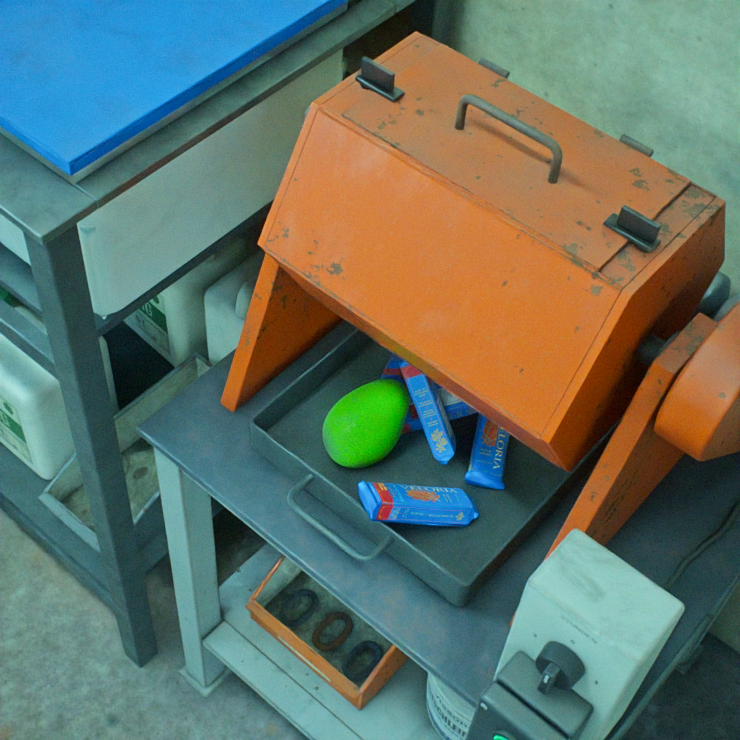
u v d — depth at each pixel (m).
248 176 1.231
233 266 1.694
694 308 1.034
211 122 1.057
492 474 1.137
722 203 0.895
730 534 1.138
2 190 0.992
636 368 0.985
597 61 1.253
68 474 1.612
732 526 1.144
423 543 1.114
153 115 1.030
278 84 1.100
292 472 1.143
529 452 1.185
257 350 1.167
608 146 0.924
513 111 0.946
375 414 1.116
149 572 1.587
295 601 1.554
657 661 1.053
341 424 1.124
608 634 0.843
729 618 1.681
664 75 1.206
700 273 0.971
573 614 0.853
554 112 0.947
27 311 1.524
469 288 0.902
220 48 1.082
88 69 1.055
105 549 1.417
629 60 1.224
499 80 0.970
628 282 0.839
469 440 1.191
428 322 0.928
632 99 1.252
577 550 0.885
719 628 1.711
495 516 1.136
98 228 1.086
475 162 0.906
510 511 1.141
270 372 1.217
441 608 1.076
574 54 1.269
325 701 1.475
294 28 1.119
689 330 0.927
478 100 0.897
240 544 1.791
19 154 1.020
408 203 0.918
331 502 1.123
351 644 1.520
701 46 1.156
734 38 1.126
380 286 0.946
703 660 1.705
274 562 1.594
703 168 1.242
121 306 1.187
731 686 1.681
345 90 0.960
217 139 1.148
